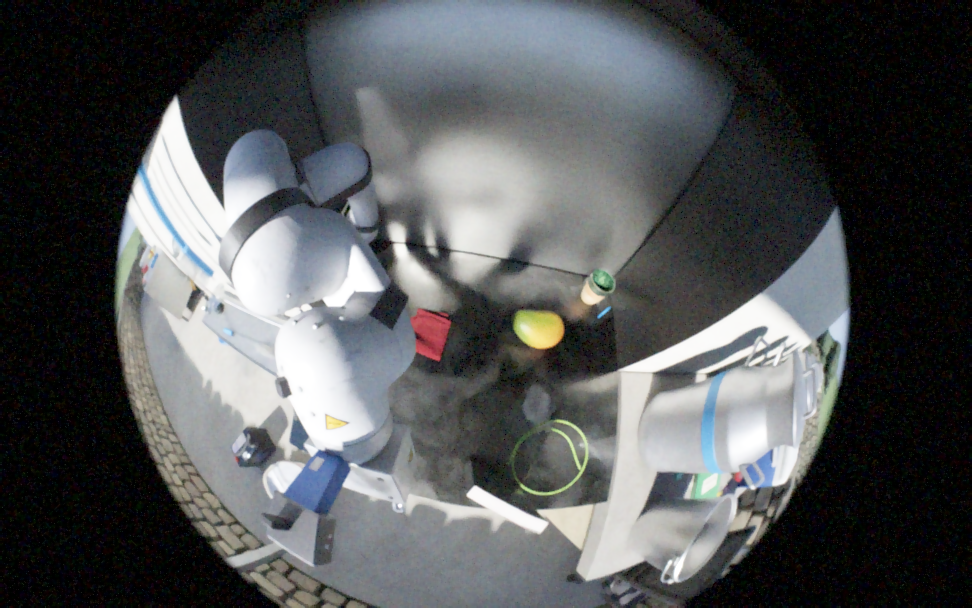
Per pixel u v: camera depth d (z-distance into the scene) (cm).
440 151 41.8
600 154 35.8
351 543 62.4
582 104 27.8
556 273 70.8
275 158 10.9
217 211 18.3
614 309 64.9
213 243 28.0
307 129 30.3
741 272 20.1
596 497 38.4
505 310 62.9
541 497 39.2
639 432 46.3
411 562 62.9
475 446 45.2
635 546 24.5
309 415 10.0
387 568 56.4
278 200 10.4
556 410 50.5
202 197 14.4
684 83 14.7
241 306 63.8
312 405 9.7
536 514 24.6
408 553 66.8
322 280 14.3
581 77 23.1
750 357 23.1
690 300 33.4
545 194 48.0
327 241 13.9
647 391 53.3
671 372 56.9
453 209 56.5
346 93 27.8
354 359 11.4
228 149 13.4
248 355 58.8
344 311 13.2
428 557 67.1
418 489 38.5
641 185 38.6
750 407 16.7
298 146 30.3
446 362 54.6
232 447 57.8
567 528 50.7
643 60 15.3
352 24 13.1
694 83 13.3
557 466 43.3
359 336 12.4
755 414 14.8
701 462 23.2
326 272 14.3
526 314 52.1
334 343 10.7
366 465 13.2
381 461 14.0
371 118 34.2
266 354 58.4
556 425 48.6
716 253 26.4
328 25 11.0
